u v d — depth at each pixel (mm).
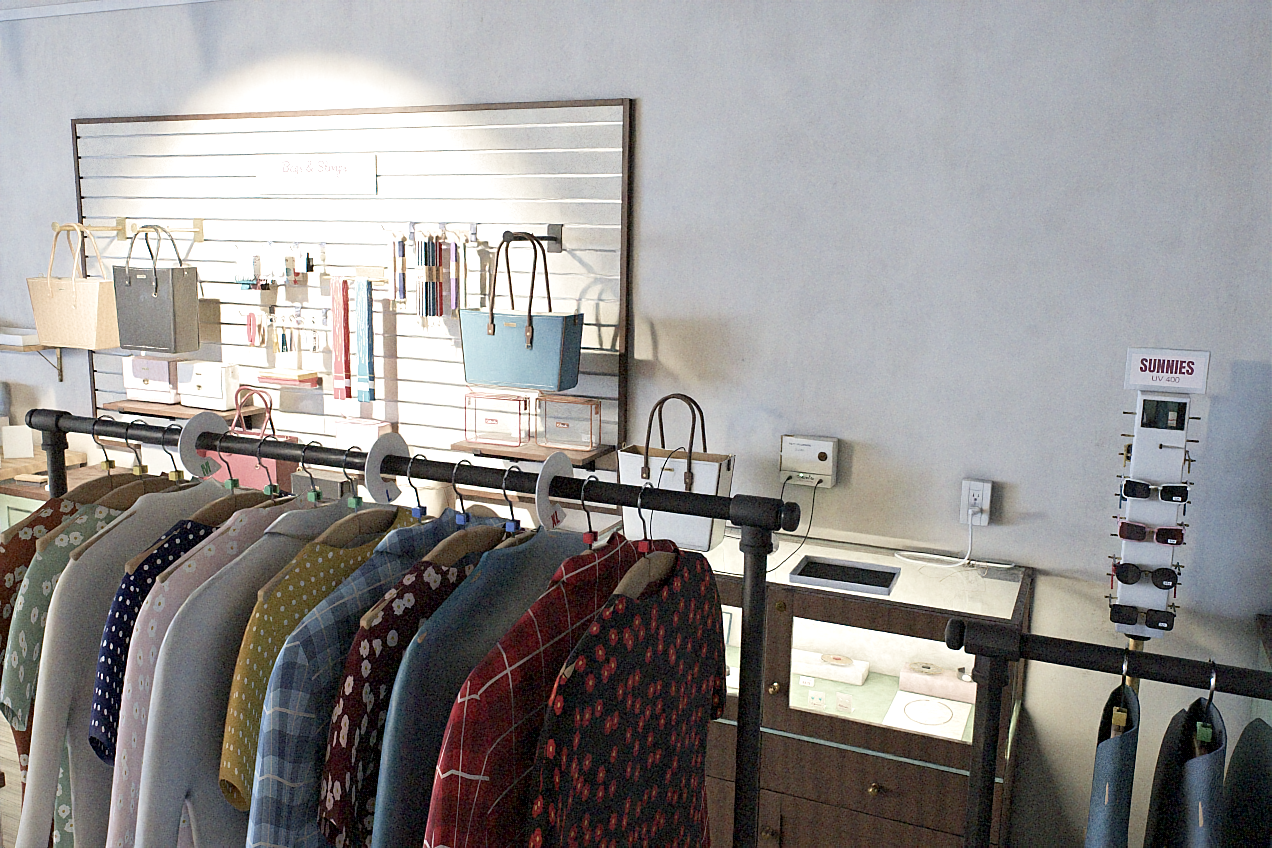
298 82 3658
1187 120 2579
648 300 3242
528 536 1298
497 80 3339
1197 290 2627
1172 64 2574
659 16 3089
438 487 3375
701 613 1355
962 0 2746
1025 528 2886
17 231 4361
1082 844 2954
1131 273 2682
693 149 3109
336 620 1176
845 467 3068
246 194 3807
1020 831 3021
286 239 3763
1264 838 1006
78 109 4111
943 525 2977
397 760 1079
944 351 2902
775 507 1117
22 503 3928
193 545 1381
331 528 1326
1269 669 2514
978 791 1074
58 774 1336
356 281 3527
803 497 3134
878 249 2933
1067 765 2938
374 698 1148
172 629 1193
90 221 4152
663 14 3083
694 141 3104
